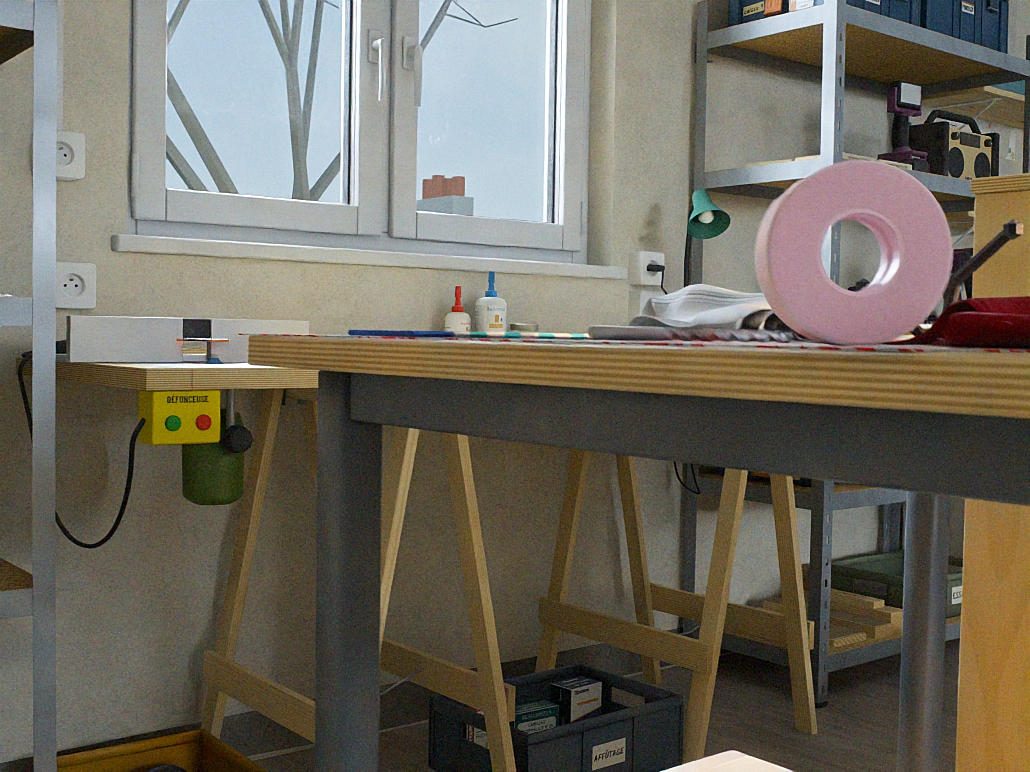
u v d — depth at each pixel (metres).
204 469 1.832
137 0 2.255
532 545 2.833
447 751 2.321
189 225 2.362
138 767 2.148
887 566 3.519
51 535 1.732
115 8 2.166
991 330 0.451
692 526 3.106
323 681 0.719
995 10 3.270
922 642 1.096
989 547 1.189
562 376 0.502
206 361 1.950
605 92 2.958
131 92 2.278
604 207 2.966
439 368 0.570
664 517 3.104
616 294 2.965
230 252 2.295
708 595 2.439
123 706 2.232
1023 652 1.162
